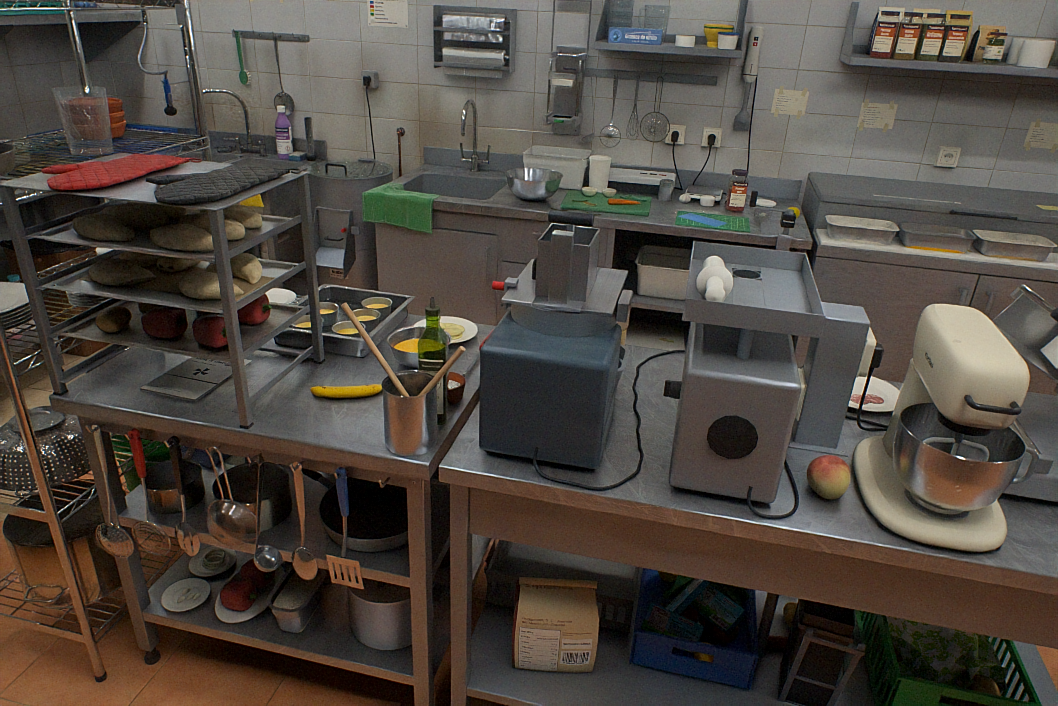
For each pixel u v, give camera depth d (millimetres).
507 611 2026
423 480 1545
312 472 1913
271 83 3896
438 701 1992
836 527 1353
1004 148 3226
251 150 4066
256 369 1806
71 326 1638
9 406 3240
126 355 1843
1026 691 1686
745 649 1928
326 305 2063
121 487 1826
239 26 3807
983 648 1860
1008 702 1630
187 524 1707
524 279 1563
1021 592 1342
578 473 1471
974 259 2794
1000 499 1453
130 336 1627
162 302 1503
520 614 1771
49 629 1968
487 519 1567
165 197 1360
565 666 1836
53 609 2222
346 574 1656
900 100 3243
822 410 1557
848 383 1519
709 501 1407
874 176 3396
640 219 3070
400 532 1810
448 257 3327
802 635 1711
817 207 3048
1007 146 3220
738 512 1380
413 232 3316
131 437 1641
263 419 1601
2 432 1880
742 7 3231
